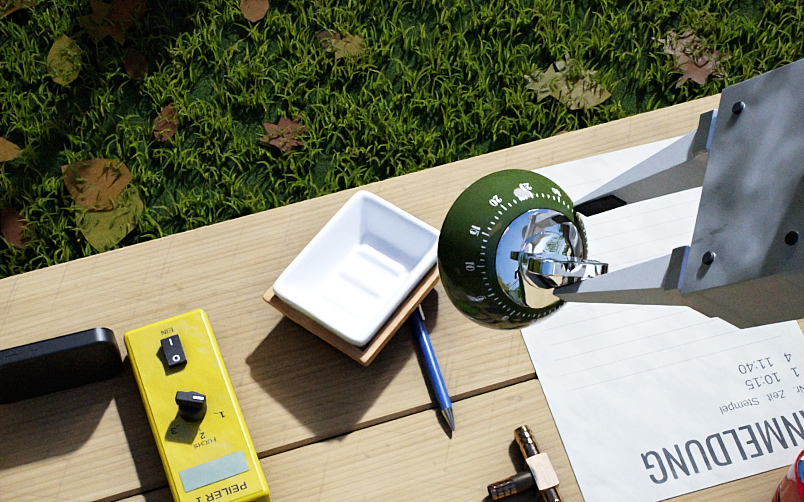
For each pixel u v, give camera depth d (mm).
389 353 1037
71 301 1053
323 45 2136
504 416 1012
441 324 1051
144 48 2141
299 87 2083
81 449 990
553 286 714
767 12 2205
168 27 2150
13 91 2099
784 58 2157
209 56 2144
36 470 981
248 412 1009
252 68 2103
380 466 989
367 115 2047
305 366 1029
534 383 1027
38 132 2060
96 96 2062
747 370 1036
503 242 705
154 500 971
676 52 2143
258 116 2086
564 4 2195
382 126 2056
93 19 2148
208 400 980
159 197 2005
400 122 2048
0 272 1933
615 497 981
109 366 1001
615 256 1086
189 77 2122
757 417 1016
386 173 2038
